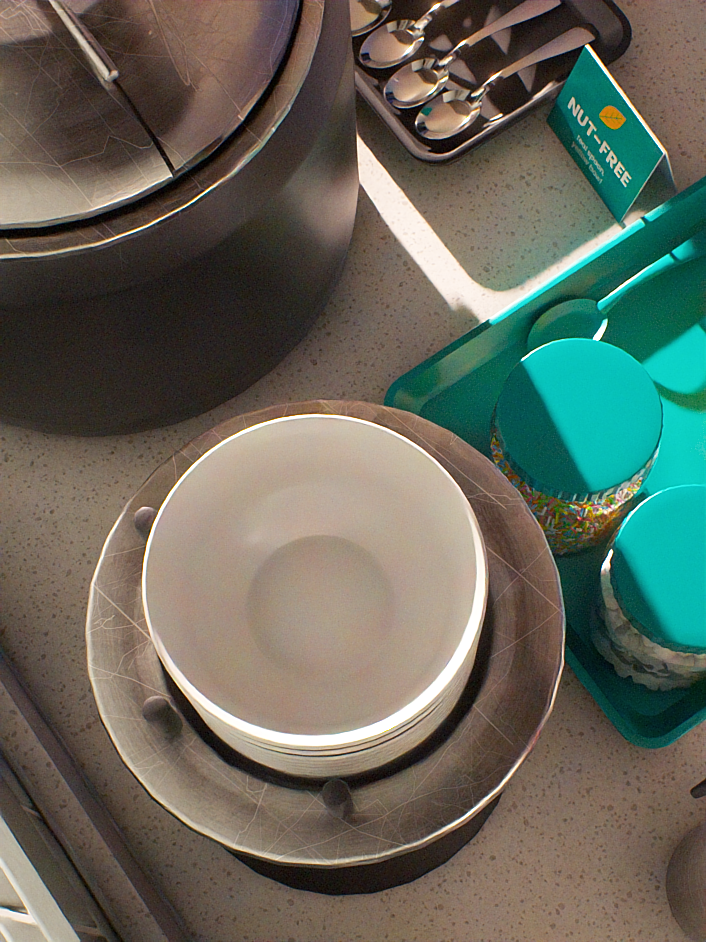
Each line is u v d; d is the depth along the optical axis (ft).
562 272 3.397
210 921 3.103
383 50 3.598
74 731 3.204
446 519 2.199
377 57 3.589
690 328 3.419
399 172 3.536
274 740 2.066
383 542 2.300
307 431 2.199
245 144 2.614
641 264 3.460
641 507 2.867
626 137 3.359
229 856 3.136
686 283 3.447
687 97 3.582
